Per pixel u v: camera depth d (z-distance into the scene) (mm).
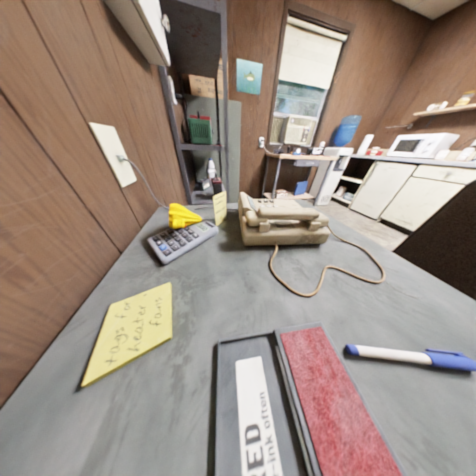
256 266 235
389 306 184
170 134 711
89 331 146
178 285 197
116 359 123
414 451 95
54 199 163
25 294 131
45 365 123
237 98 1565
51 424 98
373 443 90
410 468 90
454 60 1505
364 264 252
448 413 110
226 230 331
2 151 125
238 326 156
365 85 1835
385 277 224
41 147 157
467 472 89
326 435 92
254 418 102
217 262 239
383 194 1892
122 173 287
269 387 116
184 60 874
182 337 145
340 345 145
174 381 118
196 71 1000
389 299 193
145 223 369
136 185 343
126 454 89
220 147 833
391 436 100
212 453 91
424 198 1525
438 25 1583
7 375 116
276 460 89
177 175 776
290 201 415
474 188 329
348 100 1888
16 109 137
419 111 1785
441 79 1598
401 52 1723
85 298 188
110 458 88
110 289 187
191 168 1388
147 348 130
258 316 166
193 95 1182
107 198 245
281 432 98
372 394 116
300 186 2250
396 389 120
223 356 132
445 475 88
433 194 1460
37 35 162
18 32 145
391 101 2041
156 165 484
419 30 1640
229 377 120
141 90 423
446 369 132
